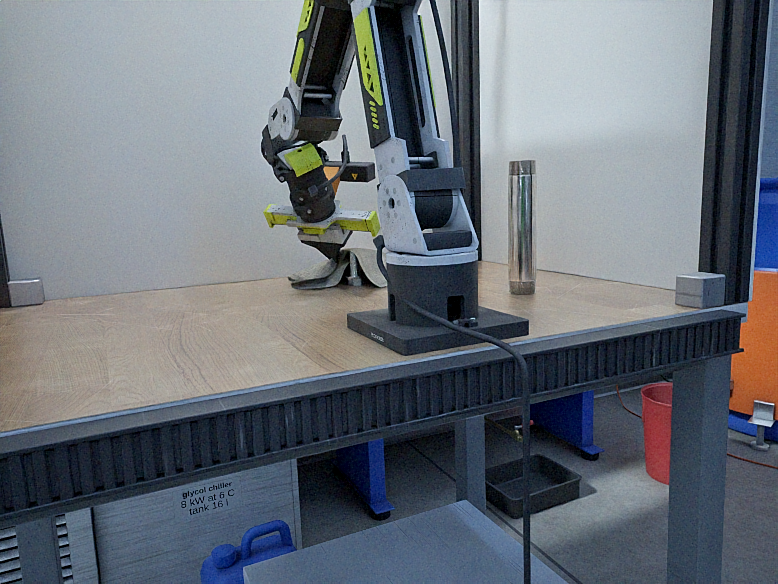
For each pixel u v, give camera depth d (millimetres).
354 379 490
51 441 389
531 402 611
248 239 1050
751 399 2180
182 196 993
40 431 406
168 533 1291
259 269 1065
